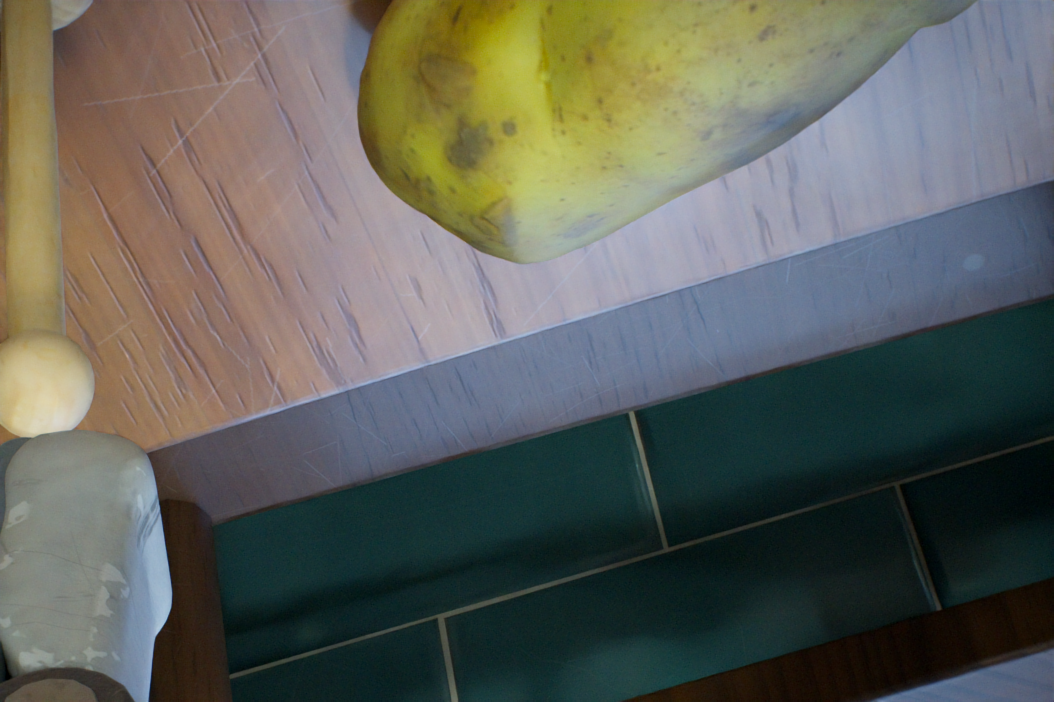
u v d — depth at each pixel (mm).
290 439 841
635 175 314
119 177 370
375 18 353
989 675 844
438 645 1000
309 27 352
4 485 186
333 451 849
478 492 1044
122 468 185
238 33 352
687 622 967
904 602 939
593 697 958
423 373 824
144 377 405
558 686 967
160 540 190
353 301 398
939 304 827
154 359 402
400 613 1015
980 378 997
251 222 381
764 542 979
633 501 1014
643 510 1009
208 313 396
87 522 180
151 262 385
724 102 299
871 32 297
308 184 377
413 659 998
